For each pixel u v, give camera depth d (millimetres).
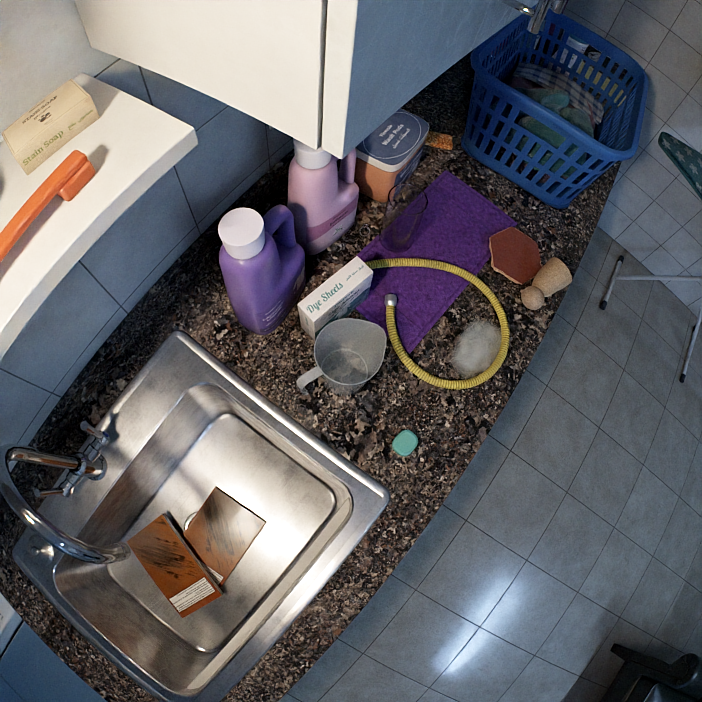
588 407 1742
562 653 1386
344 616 663
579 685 1324
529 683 1340
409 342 820
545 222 938
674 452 1693
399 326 829
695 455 1692
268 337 811
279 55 225
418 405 789
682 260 1774
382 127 833
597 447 1687
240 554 870
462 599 1471
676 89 1148
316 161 622
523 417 1713
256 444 963
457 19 267
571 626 1429
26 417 611
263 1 190
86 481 699
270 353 802
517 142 840
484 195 947
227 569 856
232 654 639
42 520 367
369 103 258
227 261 588
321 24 189
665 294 1967
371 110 268
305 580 678
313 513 923
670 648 1356
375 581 686
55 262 275
